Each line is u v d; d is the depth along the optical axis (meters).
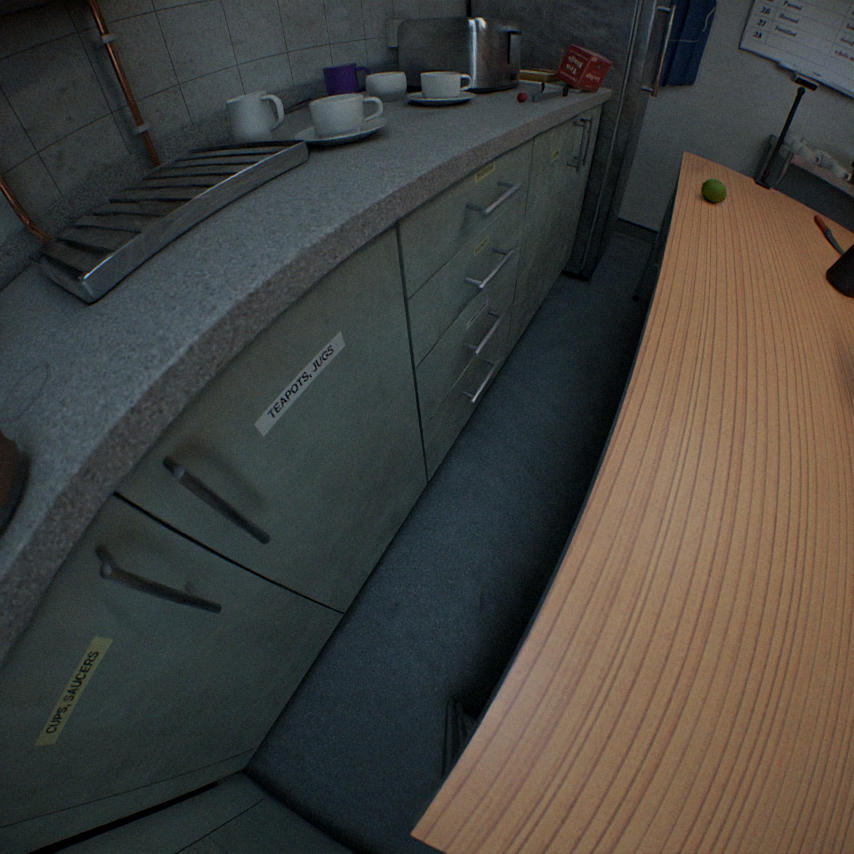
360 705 0.825
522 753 0.223
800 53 0.712
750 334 0.454
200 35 0.397
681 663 0.248
